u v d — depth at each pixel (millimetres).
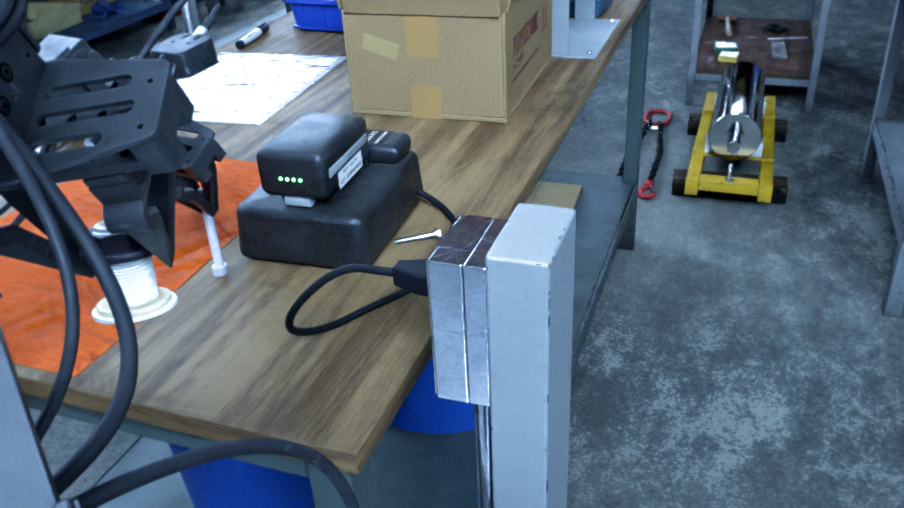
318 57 1549
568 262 612
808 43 3726
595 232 2133
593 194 2328
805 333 2083
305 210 837
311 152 803
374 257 852
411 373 711
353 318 771
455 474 1410
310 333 735
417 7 1147
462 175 1049
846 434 1761
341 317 768
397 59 1203
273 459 689
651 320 2168
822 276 2312
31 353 751
